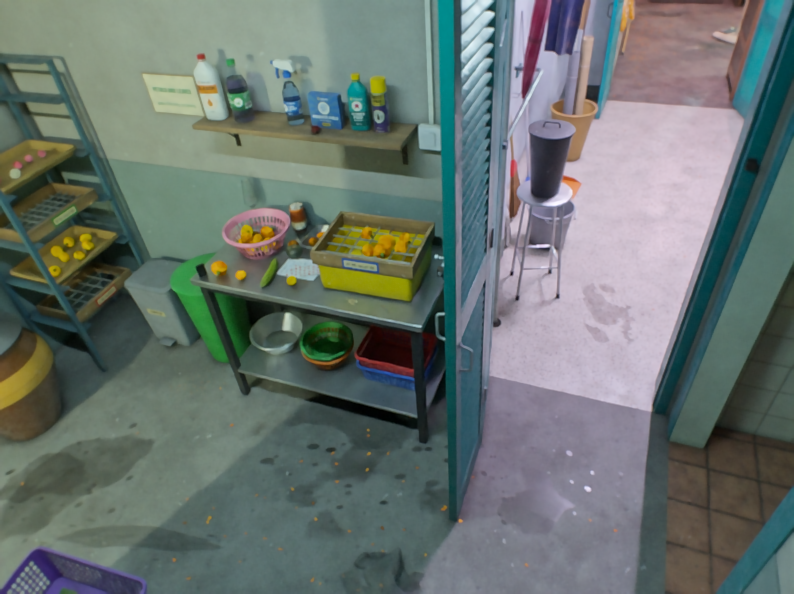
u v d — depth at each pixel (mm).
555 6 3762
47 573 1969
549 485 2420
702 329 2283
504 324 3197
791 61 1599
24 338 2615
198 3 2144
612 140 4839
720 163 4419
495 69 1466
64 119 2812
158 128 2628
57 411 2850
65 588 1930
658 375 2743
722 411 2518
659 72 5971
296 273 2386
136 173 2875
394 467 2539
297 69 2177
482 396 2346
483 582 2133
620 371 2876
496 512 2343
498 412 2733
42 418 2749
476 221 1633
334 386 2666
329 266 2196
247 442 2697
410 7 1880
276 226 2596
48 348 2729
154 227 3104
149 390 2994
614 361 2930
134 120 2649
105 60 2480
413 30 1926
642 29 7132
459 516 2340
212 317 2572
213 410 2861
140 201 3005
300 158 2448
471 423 2215
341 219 2387
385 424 2723
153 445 2719
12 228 2729
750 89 4862
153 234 3147
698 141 4723
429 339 2666
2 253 2879
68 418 2884
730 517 2256
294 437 2701
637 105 5355
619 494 2366
